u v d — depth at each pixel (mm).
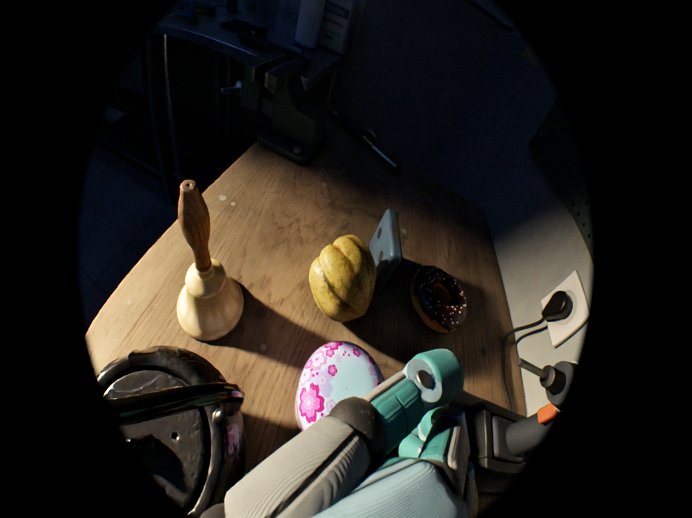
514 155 617
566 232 377
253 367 262
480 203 729
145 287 266
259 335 284
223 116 1616
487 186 717
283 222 399
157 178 1470
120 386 144
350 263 278
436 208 592
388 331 346
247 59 769
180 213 175
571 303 310
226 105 1475
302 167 504
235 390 130
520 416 278
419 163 1415
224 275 254
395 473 56
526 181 537
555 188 433
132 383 149
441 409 107
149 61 862
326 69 909
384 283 359
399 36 1070
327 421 67
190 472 134
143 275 273
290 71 459
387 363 317
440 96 1170
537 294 409
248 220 377
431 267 396
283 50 767
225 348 263
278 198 427
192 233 185
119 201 1277
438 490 51
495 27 904
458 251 519
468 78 1078
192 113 1669
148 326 245
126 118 1406
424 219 545
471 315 421
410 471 56
